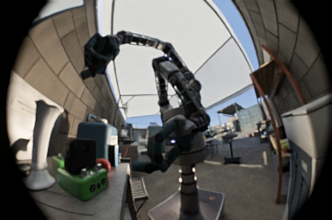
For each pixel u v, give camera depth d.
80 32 0.231
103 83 1.062
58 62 0.168
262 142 1.710
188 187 0.409
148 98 3.044
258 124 1.922
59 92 0.244
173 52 0.551
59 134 0.246
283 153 0.239
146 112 4.593
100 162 0.167
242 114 5.583
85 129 0.319
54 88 0.192
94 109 0.870
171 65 0.381
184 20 0.734
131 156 0.979
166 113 0.584
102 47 0.200
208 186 0.858
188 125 0.247
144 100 3.080
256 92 0.975
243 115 5.485
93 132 0.343
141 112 4.302
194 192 0.388
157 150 0.172
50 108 0.059
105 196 0.078
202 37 1.053
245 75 1.773
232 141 3.923
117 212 0.051
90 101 0.739
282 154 0.240
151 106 3.843
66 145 0.072
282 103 0.598
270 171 0.461
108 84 1.301
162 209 0.373
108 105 1.483
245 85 2.147
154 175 1.509
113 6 0.312
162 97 0.694
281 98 0.588
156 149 0.172
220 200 0.358
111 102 1.676
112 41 0.206
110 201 0.070
